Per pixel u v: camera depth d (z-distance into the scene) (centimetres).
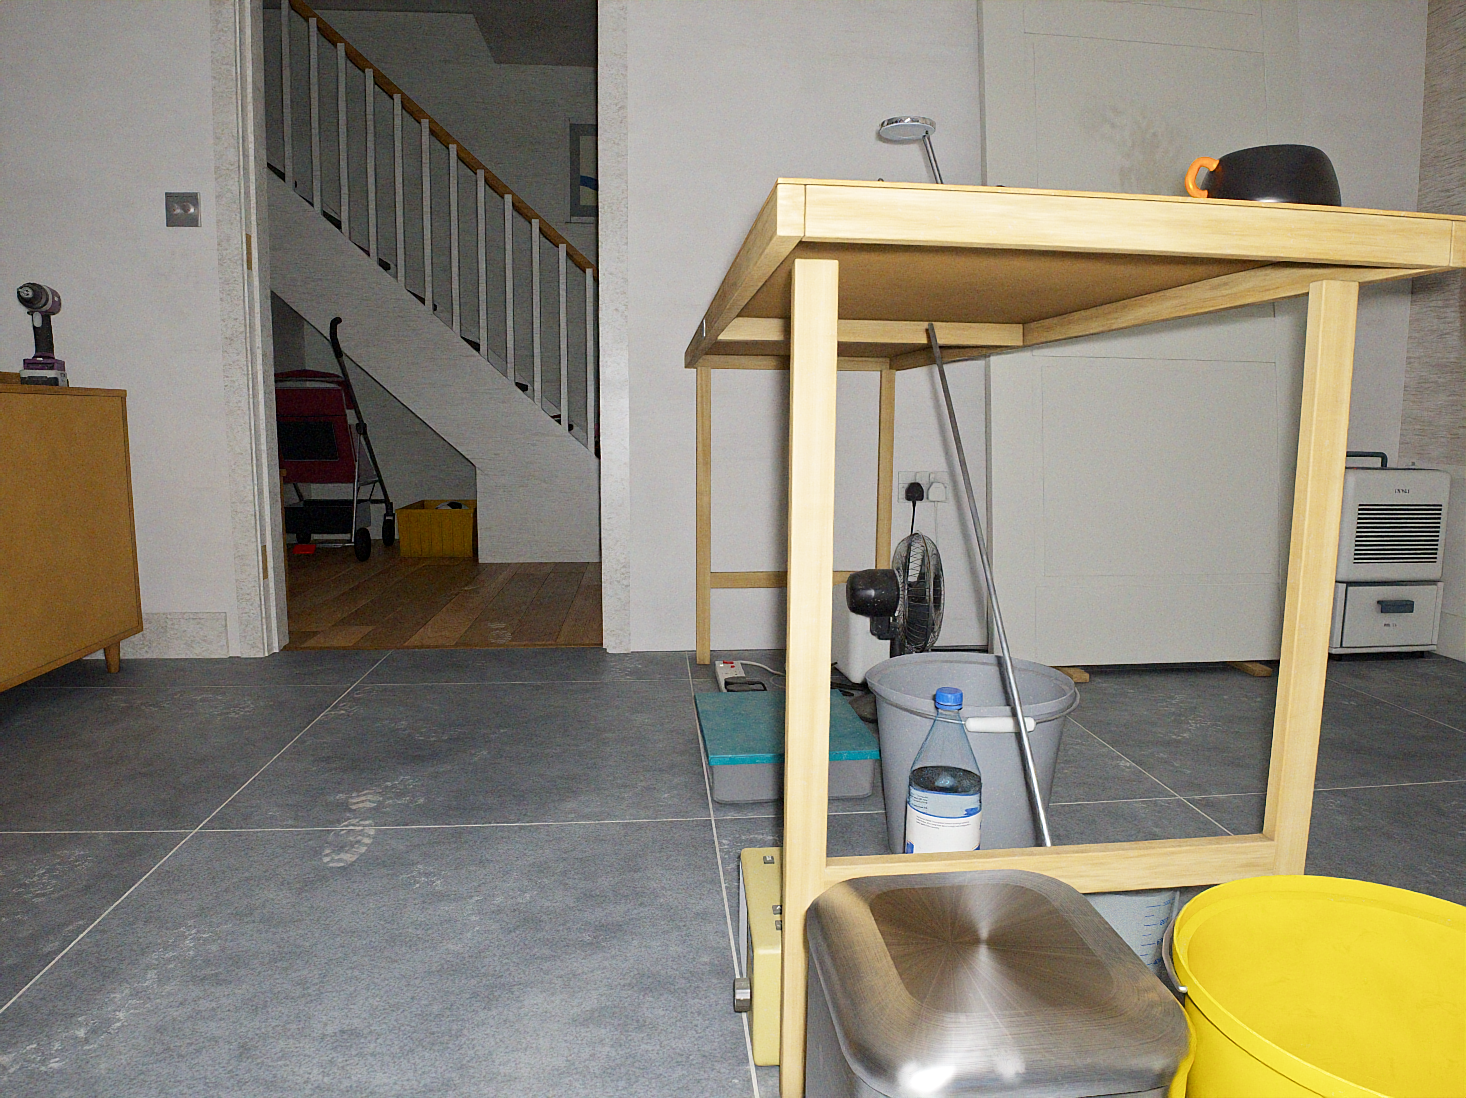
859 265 98.9
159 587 237.5
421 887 123.7
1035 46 232.6
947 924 60.8
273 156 450.1
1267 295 92.9
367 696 208.8
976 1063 48.2
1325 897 73.2
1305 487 81.8
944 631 261.4
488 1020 96.1
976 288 114.8
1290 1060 52.3
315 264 380.1
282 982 101.5
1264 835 87.1
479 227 385.2
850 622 217.2
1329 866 130.2
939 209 65.8
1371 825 143.5
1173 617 234.3
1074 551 231.9
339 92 372.3
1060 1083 48.1
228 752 172.1
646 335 242.1
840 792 157.8
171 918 113.9
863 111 240.2
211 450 234.4
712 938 112.6
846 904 63.9
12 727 182.6
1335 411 80.6
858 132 240.8
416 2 437.1
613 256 237.3
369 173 377.8
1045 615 230.8
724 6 233.2
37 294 197.1
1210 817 147.4
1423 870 128.3
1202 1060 60.9
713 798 154.9
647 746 179.3
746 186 239.7
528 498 402.0
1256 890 73.8
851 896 65.0
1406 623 244.6
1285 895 73.7
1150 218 67.5
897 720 127.5
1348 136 254.7
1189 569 235.1
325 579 358.6
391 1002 98.7
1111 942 59.2
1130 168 234.8
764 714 171.1
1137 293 116.3
